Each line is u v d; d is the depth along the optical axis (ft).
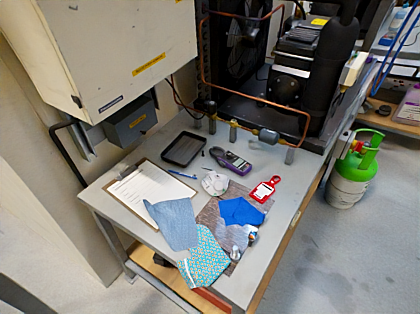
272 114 4.458
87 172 3.830
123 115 3.476
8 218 6.633
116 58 2.465
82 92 2.313
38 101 2.932
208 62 4.219
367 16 6.357
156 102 4.305
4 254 6.017
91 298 5.291
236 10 4.257
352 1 2.841
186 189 3.628
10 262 5.886
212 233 3.175
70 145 3.442
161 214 3.323
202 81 4.523
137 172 3.880
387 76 8.220
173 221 3.290
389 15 7.459
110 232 4.293
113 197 3.595
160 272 4.774
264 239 3.107
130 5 2.393
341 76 3.191
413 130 7.060
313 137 4.028
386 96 7.817
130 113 3.501
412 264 5.552
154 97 4.255
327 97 3.521
